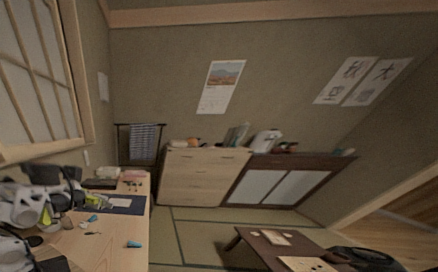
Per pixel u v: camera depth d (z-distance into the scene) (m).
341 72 1.298
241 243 1.499
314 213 1.863
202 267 1.235
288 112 1.535
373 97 1.394
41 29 0.532
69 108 0.796
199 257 1.332
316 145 1.735
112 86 1.511
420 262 1.297
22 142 0.525
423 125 1.184
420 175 1.180
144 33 1.239
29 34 0.505
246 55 1.277
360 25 1.116
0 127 0.443
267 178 1.775
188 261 1.291
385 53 1.201
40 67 0.568
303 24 1.136
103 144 1.451
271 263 0.891
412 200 1.834
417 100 1.223
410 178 1.213
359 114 1.495
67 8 0.694
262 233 1.137
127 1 1.133
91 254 0.471
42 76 0.581
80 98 0.946
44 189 0.269
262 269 1.219
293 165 1.625
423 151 1.171
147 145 1.776
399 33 1.126
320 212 1.802
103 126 1.390
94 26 0.978
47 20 0.577
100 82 1.151
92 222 0.633
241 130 1.693
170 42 1.262
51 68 0.605
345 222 1.614
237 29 1.181
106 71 1.304
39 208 0.276
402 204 1.902
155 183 2.334
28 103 0.532
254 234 1.118
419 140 1.194
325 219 1.745
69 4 0.685
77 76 0.869
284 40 1.200
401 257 1.347
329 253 0.893
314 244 1.042
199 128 1.717
